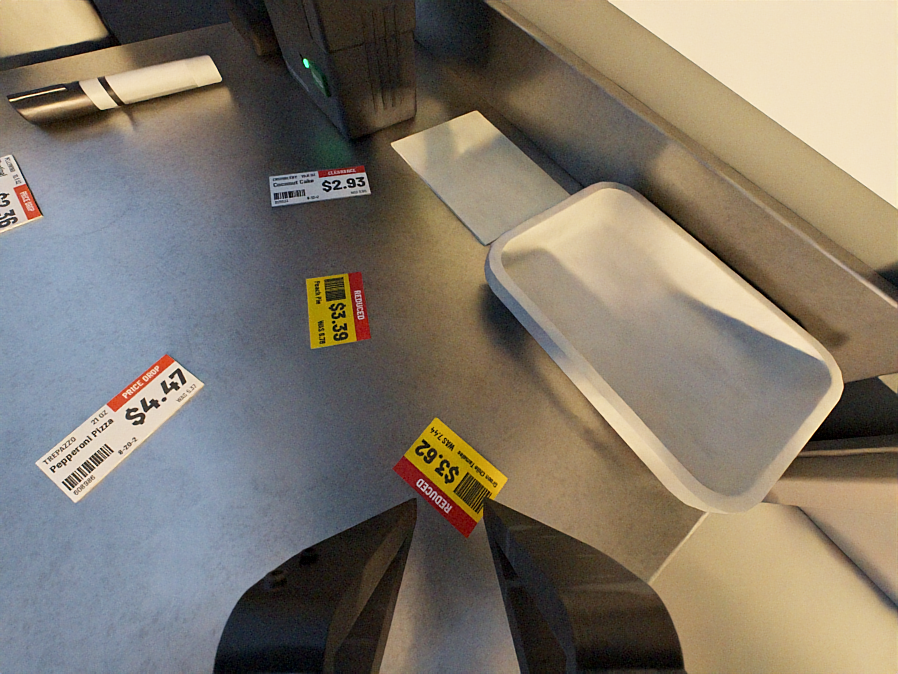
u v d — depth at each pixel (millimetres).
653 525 155
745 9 143
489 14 233
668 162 190
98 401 157
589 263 212
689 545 207
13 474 142
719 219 185
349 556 74
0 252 185
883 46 121
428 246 212
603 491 160
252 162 229
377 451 159
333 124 253
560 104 226
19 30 266
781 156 160
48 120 222
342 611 59
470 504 152
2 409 152
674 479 137
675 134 184
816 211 160
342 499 149
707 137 180
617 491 160
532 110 247
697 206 190
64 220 197
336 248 205
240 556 137
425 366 178
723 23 150
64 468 144
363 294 193
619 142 207
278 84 267
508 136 264
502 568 100
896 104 125
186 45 278
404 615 134
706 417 176
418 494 152
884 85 125
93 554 133
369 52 204
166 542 137
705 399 180
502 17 226
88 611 126
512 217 226
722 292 190
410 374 176
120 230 197
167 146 229
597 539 151
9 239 189
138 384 161
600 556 73
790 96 146
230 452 153
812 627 195
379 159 241
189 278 188
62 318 172
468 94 283
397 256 207
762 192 169
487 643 132
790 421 156
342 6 179
